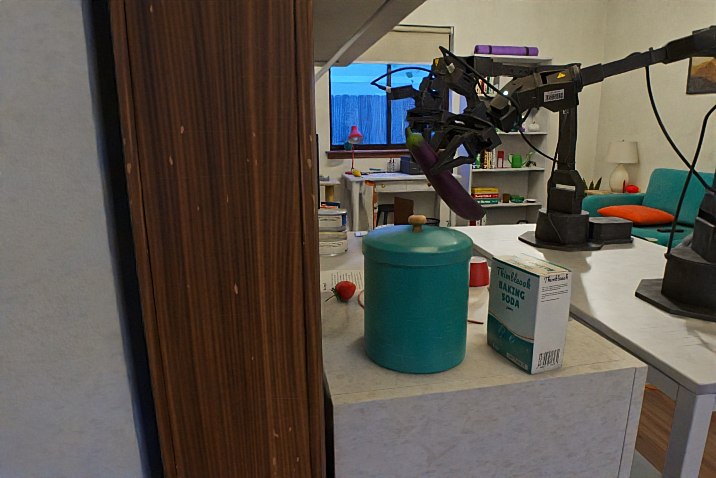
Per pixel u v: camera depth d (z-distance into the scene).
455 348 0.523
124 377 0.425
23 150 0.369
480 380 0.500
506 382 0.495
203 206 0.355
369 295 0.531
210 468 0.404
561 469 0.534
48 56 0.358
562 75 0.779
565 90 0.776
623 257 1.055
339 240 1.007
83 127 0.374
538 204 4.490
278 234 0.371
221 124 0.345
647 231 3.216
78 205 0.386
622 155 4.097
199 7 0.325
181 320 0.371
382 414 0.471
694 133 3.644
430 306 0.496
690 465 0.547
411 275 0.489
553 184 1.225
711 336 0.641
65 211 0.385
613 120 4.543
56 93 0.365
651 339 0.637
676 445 0.556
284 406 0.405
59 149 0.374
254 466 0.412
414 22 4.198
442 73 0.948
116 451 0.439
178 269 0.362
